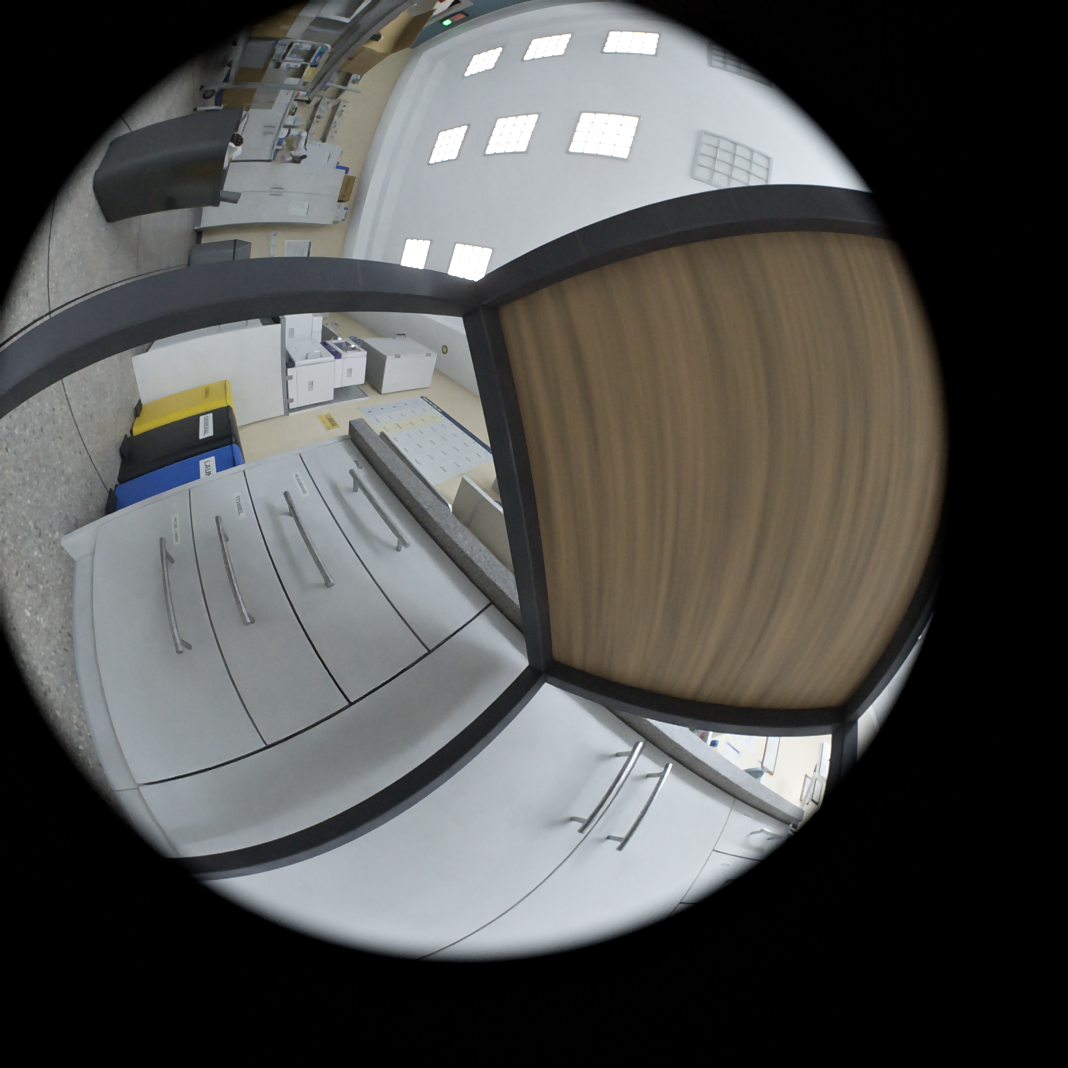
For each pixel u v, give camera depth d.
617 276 0.155
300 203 2.172
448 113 1.663
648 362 0.163
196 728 0.128
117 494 0.416
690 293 0.123
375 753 0.210
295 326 1.612
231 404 0.973
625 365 0.176
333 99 1.235
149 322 0.064
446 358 2.596
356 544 0.448
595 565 0.241
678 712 0.164
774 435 0.106
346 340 1.869
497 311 0.239
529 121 1.266
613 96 0.638
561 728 0.276
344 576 0.397
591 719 0.289
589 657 0.271
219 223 1.609
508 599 0.406
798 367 0.080
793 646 0.088
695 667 0.170
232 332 0.990
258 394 1.308
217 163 0.243
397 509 0.535
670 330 0.143
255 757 0.144
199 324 0.095
